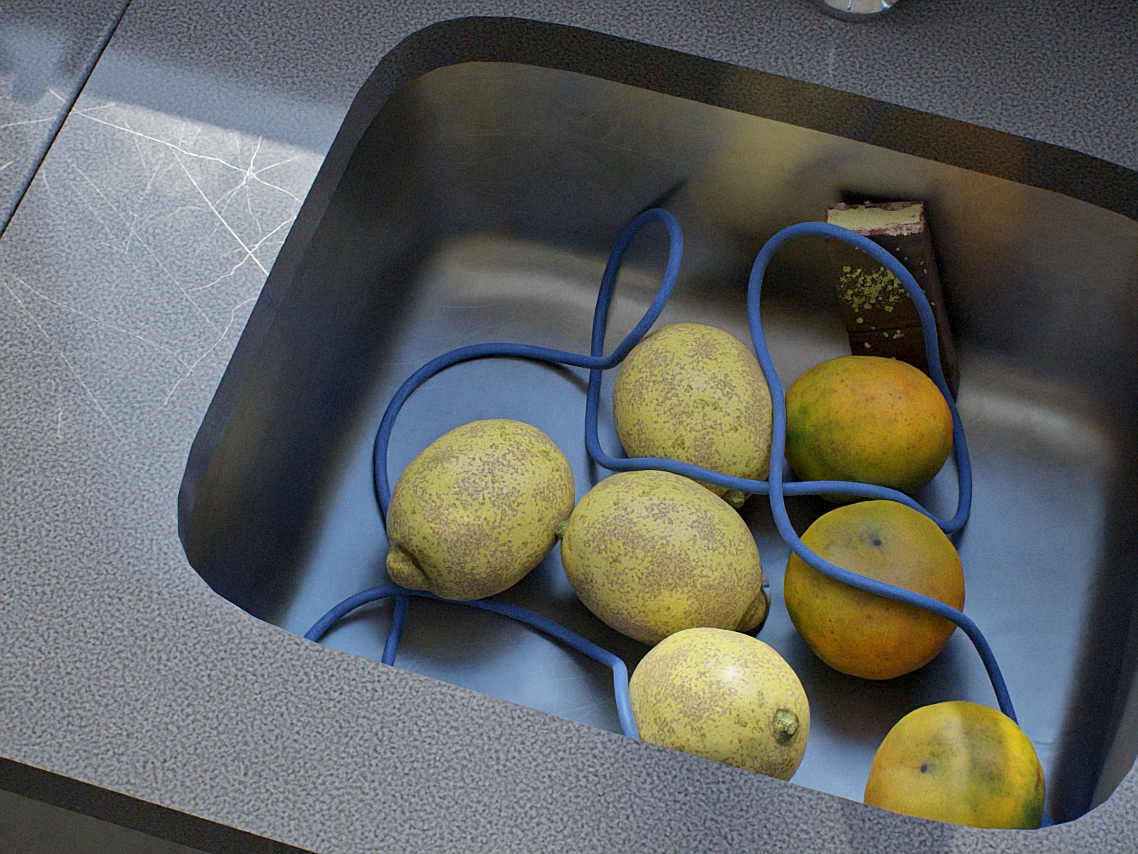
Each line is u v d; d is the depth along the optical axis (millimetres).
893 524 1129
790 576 1134
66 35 1139
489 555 1128
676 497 1127
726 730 1053
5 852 1290
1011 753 1056
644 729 1080
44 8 1148
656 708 1073
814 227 1166
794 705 1063
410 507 1133
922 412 1153
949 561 1127
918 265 1169
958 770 1051
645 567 1114
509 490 1128
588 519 1129
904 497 1157
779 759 1060
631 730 1081
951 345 1214
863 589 1104
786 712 1060
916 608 1110
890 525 1128
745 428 1158
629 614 1124
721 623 1129
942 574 1119
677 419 1157
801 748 1068
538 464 1140
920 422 1151
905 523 1130
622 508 1124
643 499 1125
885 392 1149
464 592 1140
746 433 1158
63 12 1147
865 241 1159
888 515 1132
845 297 1187
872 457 1148
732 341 1185
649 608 1119
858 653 1115
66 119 1117
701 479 1151
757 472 1167
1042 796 1065
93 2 1150
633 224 1235
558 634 1161
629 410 1173
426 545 1128
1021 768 1055
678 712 1063
